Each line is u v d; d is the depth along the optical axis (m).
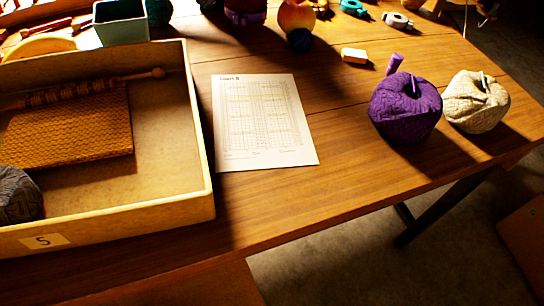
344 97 0.525
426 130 0.434
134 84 0.474
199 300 0.553
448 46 0.695
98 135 0.388
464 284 1.075
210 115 0.461
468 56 0.680
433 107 0.429
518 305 1.036
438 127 0.507
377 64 0.603
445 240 1.185
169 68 0.500
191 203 0.307
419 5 0.767
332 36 0.650
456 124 0.499
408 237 1.055
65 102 0.419
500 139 0.509
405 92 0.458
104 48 0.434
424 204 1.284
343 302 0.998
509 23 2.741
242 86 0.510
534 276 1.066
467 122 0.482
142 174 0.374
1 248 0.269
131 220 0.299
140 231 0.324
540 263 1.039
